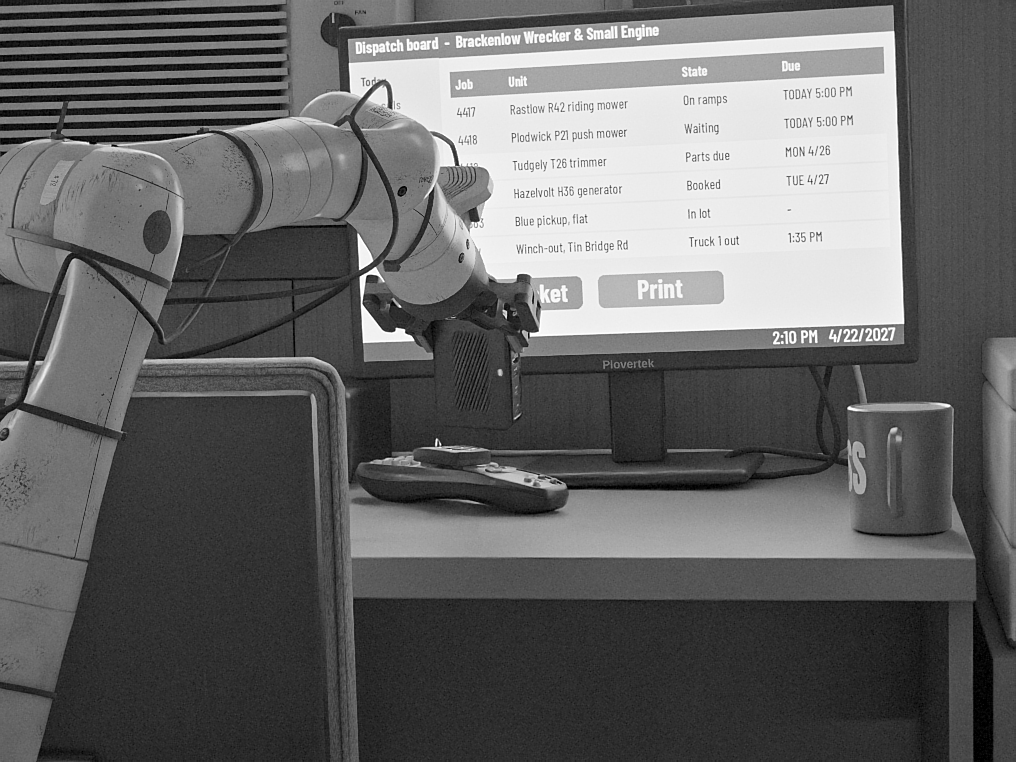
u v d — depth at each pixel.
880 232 2.110
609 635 2.403
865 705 2.373
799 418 2.412
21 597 1.342
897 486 1.772
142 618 1.642
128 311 1.371
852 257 2.117
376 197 1.627
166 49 2.387
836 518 1.922
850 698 2.374
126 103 2.397
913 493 1.807
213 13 2.396
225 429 1.616
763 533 1.846
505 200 2.178
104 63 2.396
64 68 2.422
